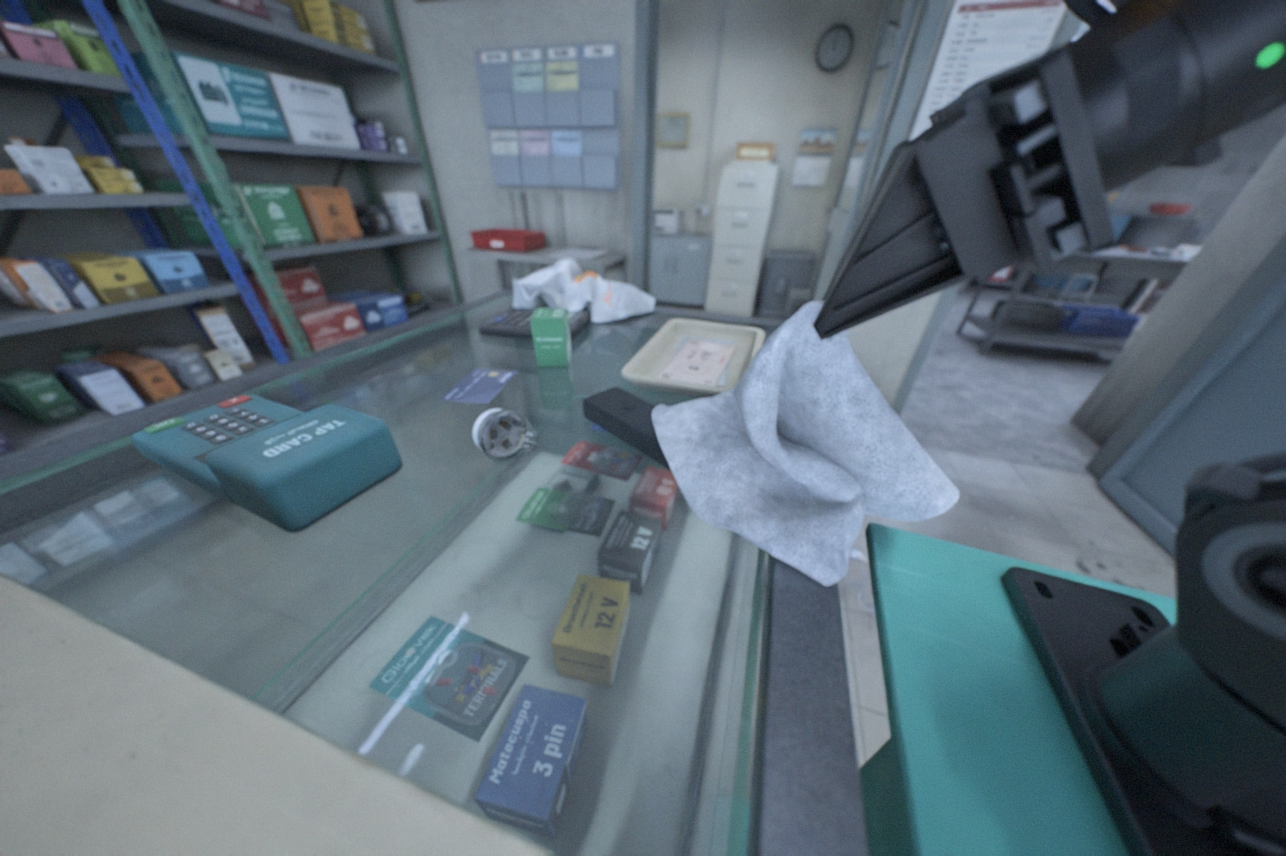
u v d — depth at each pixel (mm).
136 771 147
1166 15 128
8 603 201
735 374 468
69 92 1220
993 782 166
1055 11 1155
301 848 131
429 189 2014
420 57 1767
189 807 139
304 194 1513
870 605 1270
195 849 130
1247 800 138
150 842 131
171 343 1555
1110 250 2997
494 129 1825
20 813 136
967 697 194
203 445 277
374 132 1713
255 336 1807
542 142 1787
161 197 1198
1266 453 1286
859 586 1330
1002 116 147
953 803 160
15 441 1082
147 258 1206
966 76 1275
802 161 3623
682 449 292
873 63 2039
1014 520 1623
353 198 2093
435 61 1757
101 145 1297
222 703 166
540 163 1819
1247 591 127
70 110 1236
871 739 958
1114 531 1585
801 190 3767
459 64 1734
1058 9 1152
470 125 1854
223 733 157
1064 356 3337
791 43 3265
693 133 3792
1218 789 143
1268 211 1589
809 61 3288
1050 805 160
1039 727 184
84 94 1206
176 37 1408
